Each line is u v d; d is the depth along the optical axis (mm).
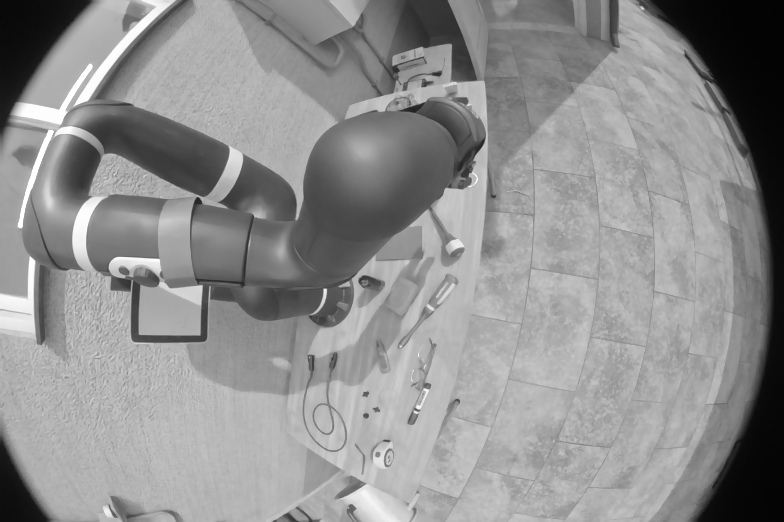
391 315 642
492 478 1002
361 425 652
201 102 404
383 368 628
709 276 381
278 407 834
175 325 338
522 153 1119
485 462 1048
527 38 1006
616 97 693
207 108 426
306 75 653
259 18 393
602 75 712
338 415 690
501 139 1187
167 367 465
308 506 1671
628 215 772
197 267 188
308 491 1049
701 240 423
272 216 411
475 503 1009
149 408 406
